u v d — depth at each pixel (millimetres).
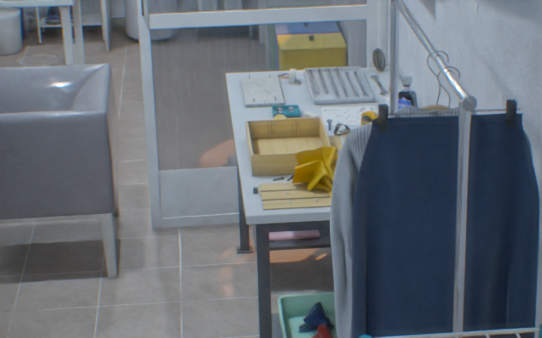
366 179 2973
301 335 4404
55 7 8688
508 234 3090
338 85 5109
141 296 5140
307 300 4529
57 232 5728
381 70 5280
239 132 4609
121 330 4876
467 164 2799
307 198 4030
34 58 8293
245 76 5242
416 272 3069
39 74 5545
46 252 5532
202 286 5220
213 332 4858
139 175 6368
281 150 4418
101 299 5117
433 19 4476
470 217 3036
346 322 3252
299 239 5157
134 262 5434
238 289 5193
